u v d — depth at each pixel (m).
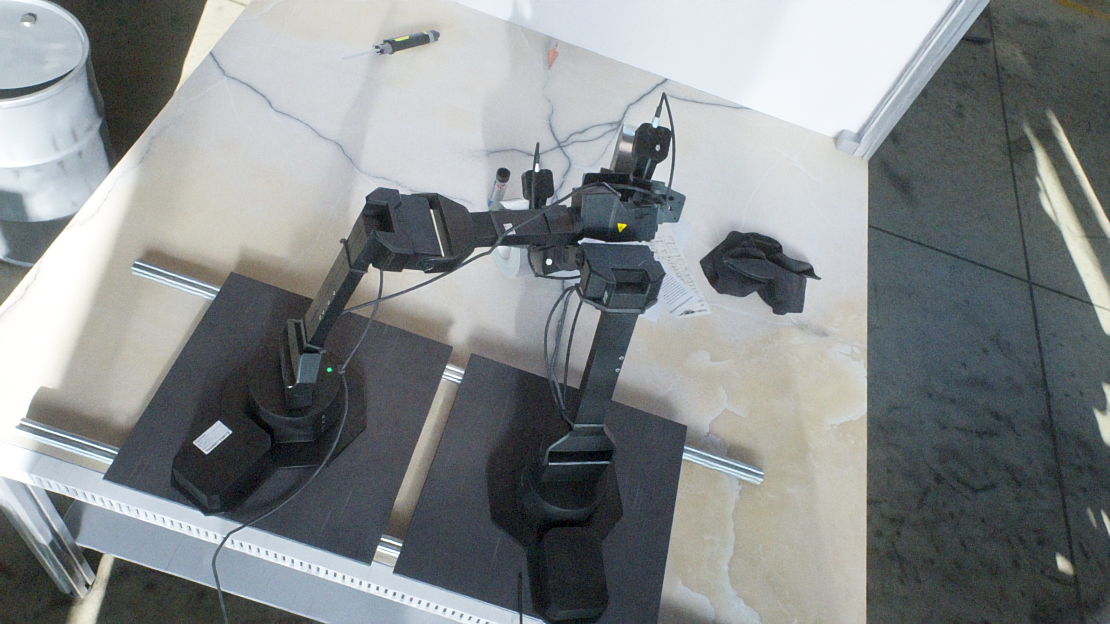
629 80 1.961
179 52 2.872
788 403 1.540
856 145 1.973
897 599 2.341
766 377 1.562
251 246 1.460
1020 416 2.830
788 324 1.648
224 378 1.284
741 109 1.997
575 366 1.477
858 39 1.813
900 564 2.405
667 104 1.151
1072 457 2.782
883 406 2.717
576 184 1.729
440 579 1.189
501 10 1.961
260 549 1.195
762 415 1.511
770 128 1.982
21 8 2.034
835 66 1.874
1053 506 2.649
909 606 2.337
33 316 1.297
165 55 2.849
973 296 3.111
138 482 1.168
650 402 1.471
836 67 1.875
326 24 1.826
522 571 1.223
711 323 1.604
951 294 3.089
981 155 3.625
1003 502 2.613
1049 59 4.223
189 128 1.576
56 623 1.836
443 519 1.239
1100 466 2.788
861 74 1.874
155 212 1.454
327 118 1.671
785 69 1.908
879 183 3.356
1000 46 4.184
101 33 2.838
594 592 1.175
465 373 1.387
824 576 1.360
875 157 3.445
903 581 2.377
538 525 1.257
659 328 1.568
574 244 1.256
